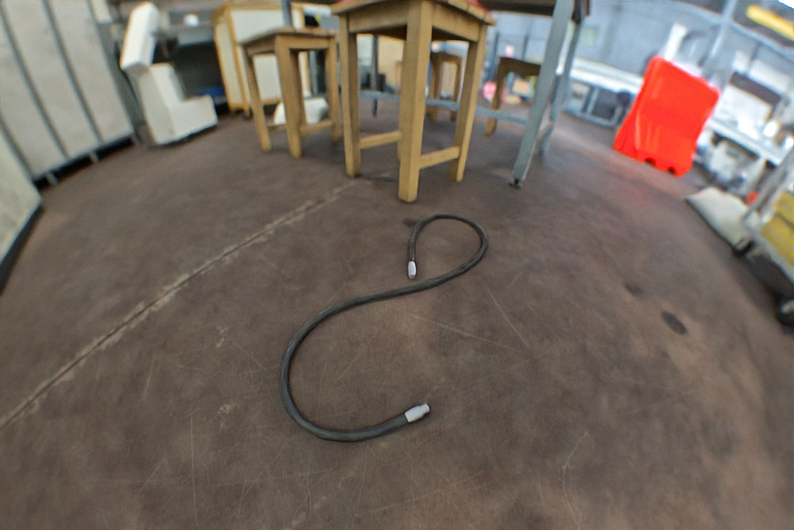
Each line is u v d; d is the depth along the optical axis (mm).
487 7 825
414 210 586
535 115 577
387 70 2941
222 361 291
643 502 170
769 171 1551
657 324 359
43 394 192
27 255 431
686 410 238
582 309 383
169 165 932
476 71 504
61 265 404
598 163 1246
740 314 378
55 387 207
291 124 769
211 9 1556
